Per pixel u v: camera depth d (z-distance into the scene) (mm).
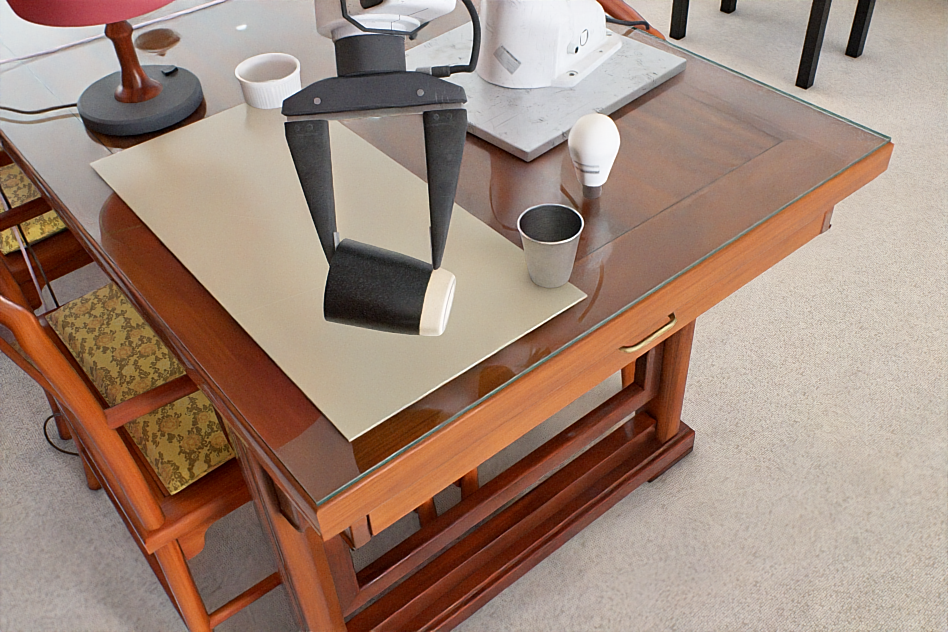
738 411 1914
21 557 1723
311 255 1019
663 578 1632
